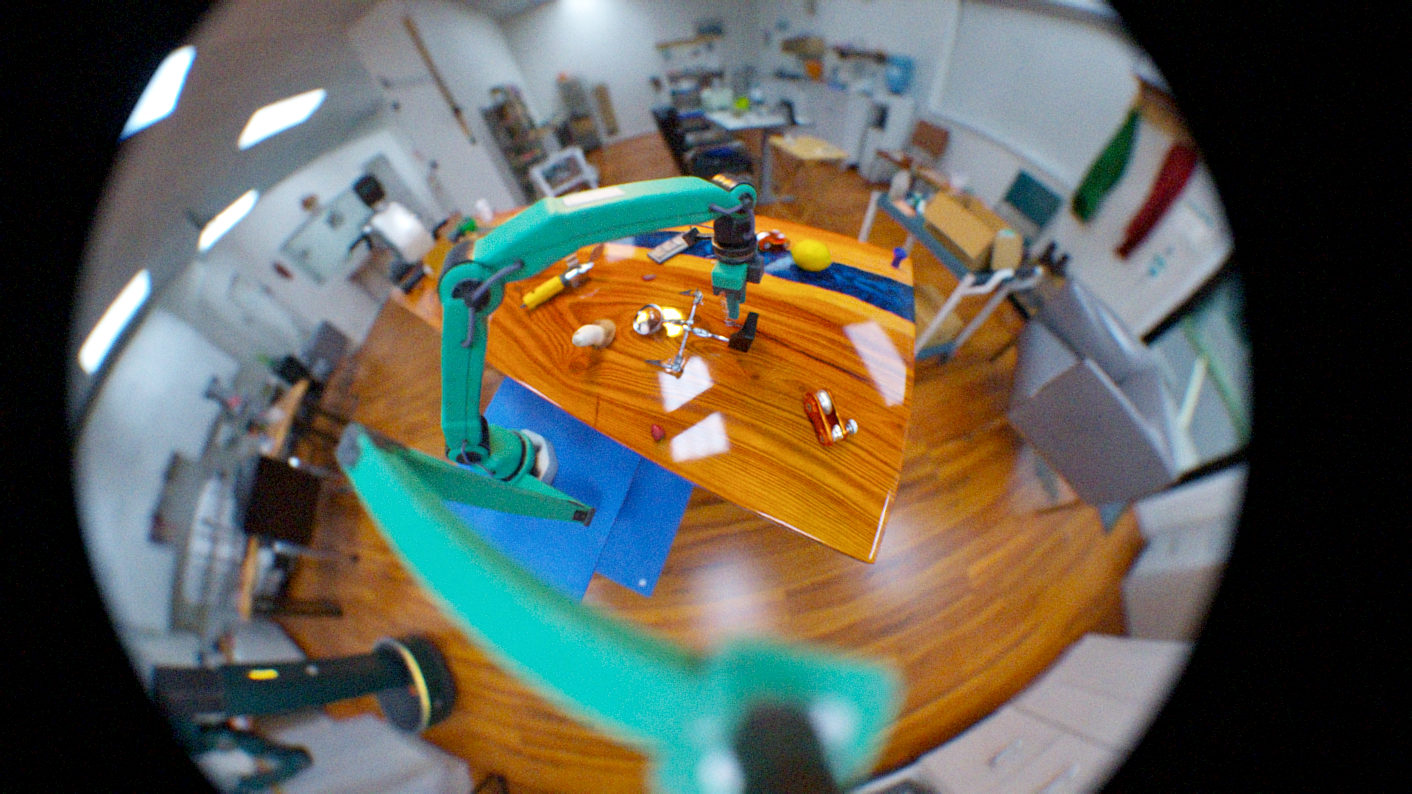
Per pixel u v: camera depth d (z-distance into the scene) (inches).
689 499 43.91
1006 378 37.42
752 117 61.72
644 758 23.10
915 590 27.85
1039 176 24.11
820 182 86.74
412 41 33.31
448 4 36.25
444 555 3.32
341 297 97.46
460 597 2.95
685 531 41.54
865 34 46.20
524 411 29.20
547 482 23.92
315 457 76.03
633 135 171.26
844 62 65.93
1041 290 36.92
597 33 99.27
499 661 34.00
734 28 99.93
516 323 27.70
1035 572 19.45
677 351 21.41
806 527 13.80
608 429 19.41
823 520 13.73
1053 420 17.97
